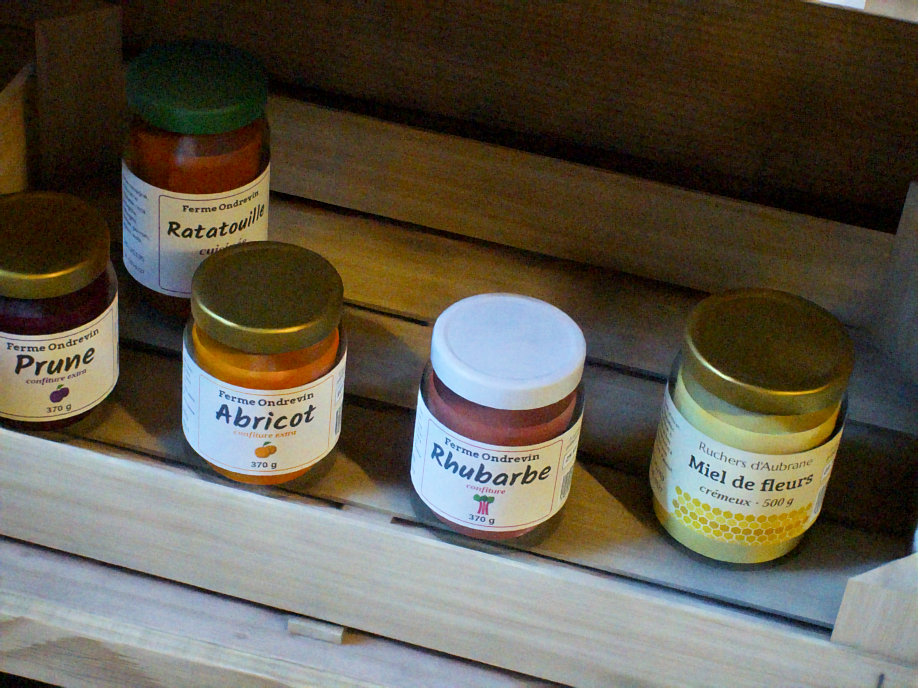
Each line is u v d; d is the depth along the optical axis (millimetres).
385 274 1055
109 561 862
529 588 805
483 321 870
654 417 983
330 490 920
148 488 829
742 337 865
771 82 1042
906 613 764
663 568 900
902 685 783
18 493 852
